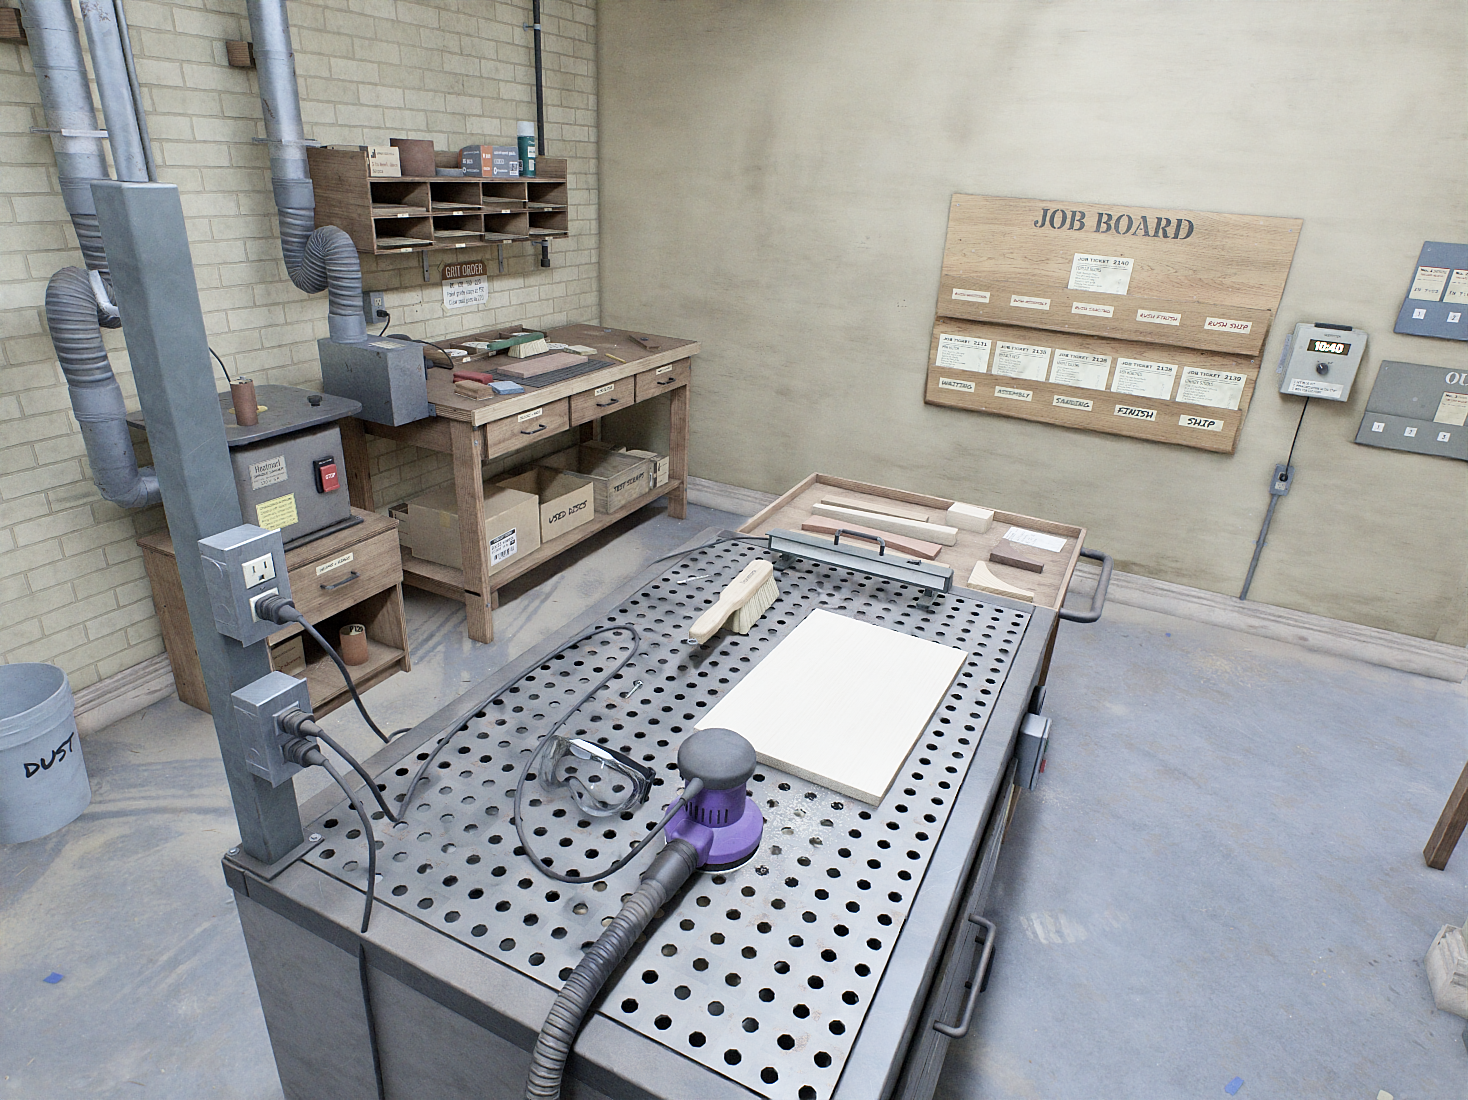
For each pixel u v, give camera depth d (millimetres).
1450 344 3000
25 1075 1666
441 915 1003
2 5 2052
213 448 864
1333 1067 1834
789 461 4282
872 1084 847
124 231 758
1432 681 3326
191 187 2531
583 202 4148
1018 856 2353
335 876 1124
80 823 2270
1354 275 3051
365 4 2895
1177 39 3039
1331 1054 1862
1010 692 1499
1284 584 3495
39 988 1834
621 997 919
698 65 3803
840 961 976
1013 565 2196
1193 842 2440
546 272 4023
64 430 2377
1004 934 2109
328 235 2654
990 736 1379
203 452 856
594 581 3703
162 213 772
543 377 3241
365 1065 1090
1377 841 2485
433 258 3403
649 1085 833
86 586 2521
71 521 2445
